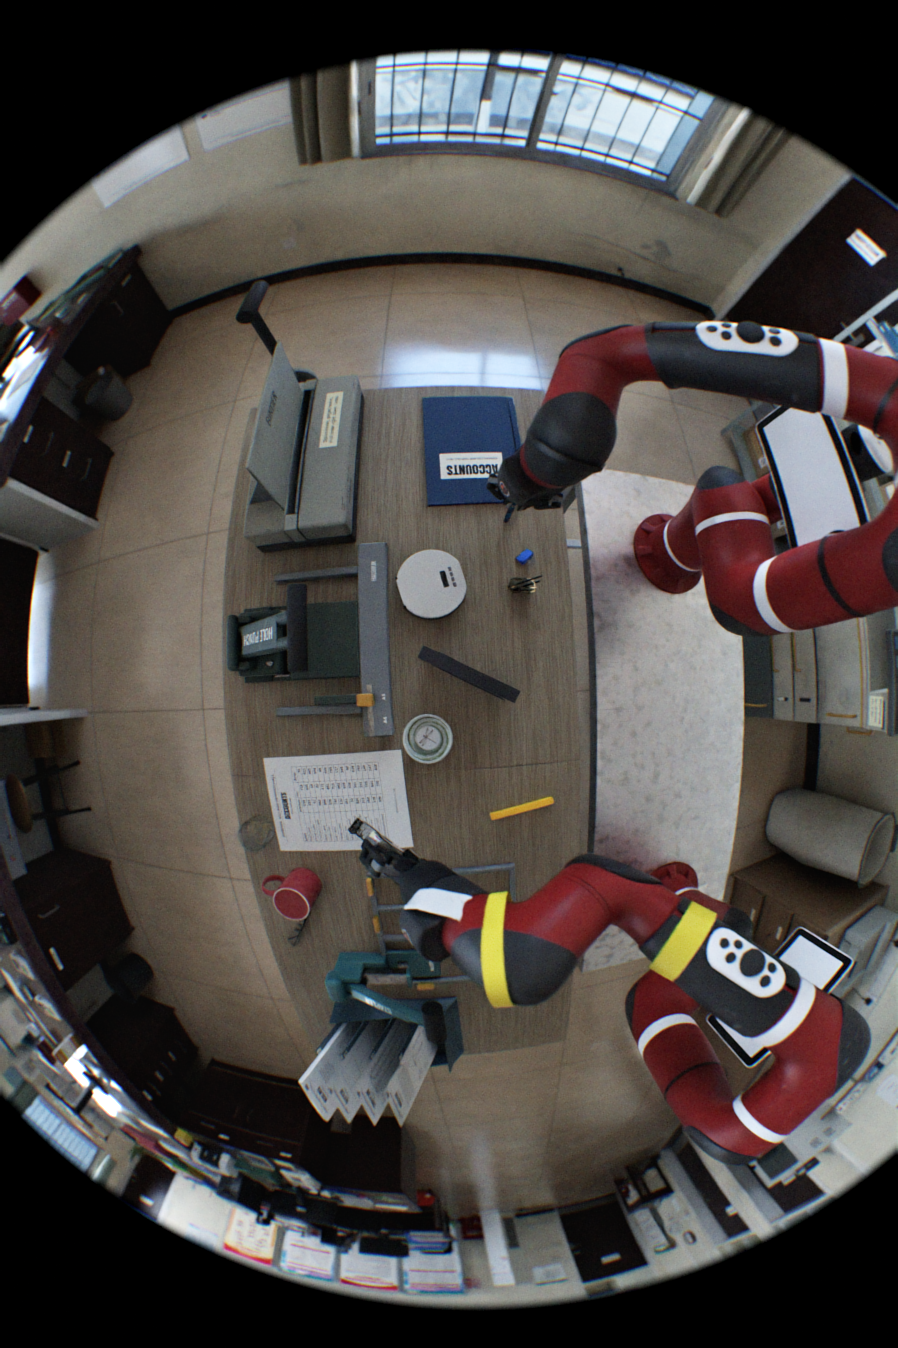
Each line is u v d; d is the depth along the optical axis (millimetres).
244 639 607
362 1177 821
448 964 752
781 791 1697
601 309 1624
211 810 1402
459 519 762
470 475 755
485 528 767
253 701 716
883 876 1013
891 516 173
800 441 374
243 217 731
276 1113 1025
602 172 661
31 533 1015
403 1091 514
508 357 1555
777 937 1184
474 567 764
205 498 1403
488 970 281
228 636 606
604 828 833
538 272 1588
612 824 835
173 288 1042
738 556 480
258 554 718
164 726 1381
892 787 1079
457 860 756
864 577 229
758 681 1434
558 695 780
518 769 770
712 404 1685
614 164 596
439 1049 739
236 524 711
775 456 437
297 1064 1396
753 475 1567
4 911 463
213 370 1385
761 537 465
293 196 710
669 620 853
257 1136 784
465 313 1535
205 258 928
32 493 773
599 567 835
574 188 834
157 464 1363
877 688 850
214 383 1390
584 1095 1584
